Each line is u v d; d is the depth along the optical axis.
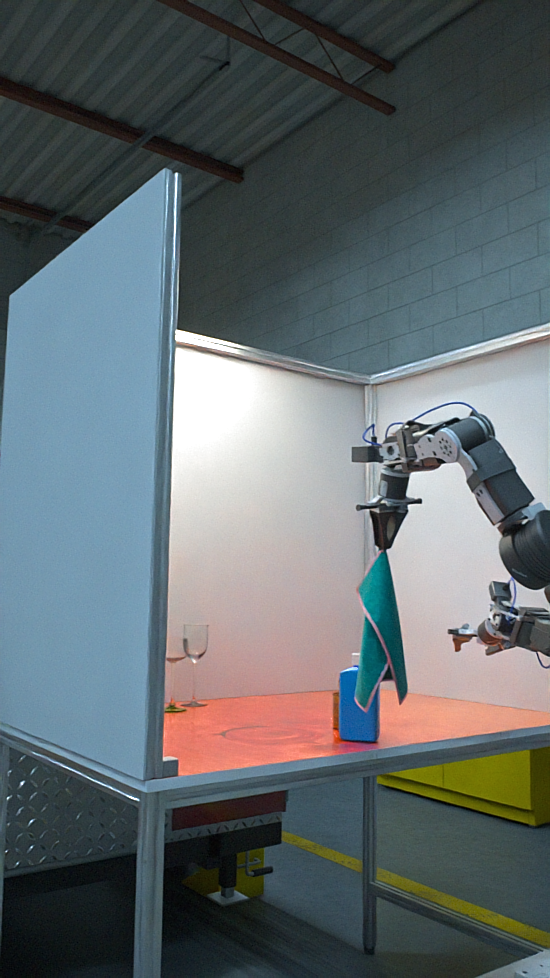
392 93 5.809
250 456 2.432
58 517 1.647
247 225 7.187
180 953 2.470
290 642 2.457
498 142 4.989
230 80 6.080
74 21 5.456
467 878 3.173
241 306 7.146
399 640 1.565
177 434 2.287
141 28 5.520
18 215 8.264
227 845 2.419
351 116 6.158
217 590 2.319
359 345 5.855
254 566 2.404
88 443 1.559
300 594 2.497
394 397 2.665
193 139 6.891
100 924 2.676
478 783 4.094
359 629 2.628
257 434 2.455
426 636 2.462
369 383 2.715
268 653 2.405
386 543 1.597
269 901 2.908
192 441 2.315
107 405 1.505
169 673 2.203
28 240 8.443
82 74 5.976
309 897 2.953
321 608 2.541
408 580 2.542
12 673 1.781
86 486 1.549
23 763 2.039
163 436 1.365
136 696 1.317
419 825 3.908
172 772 1.311
